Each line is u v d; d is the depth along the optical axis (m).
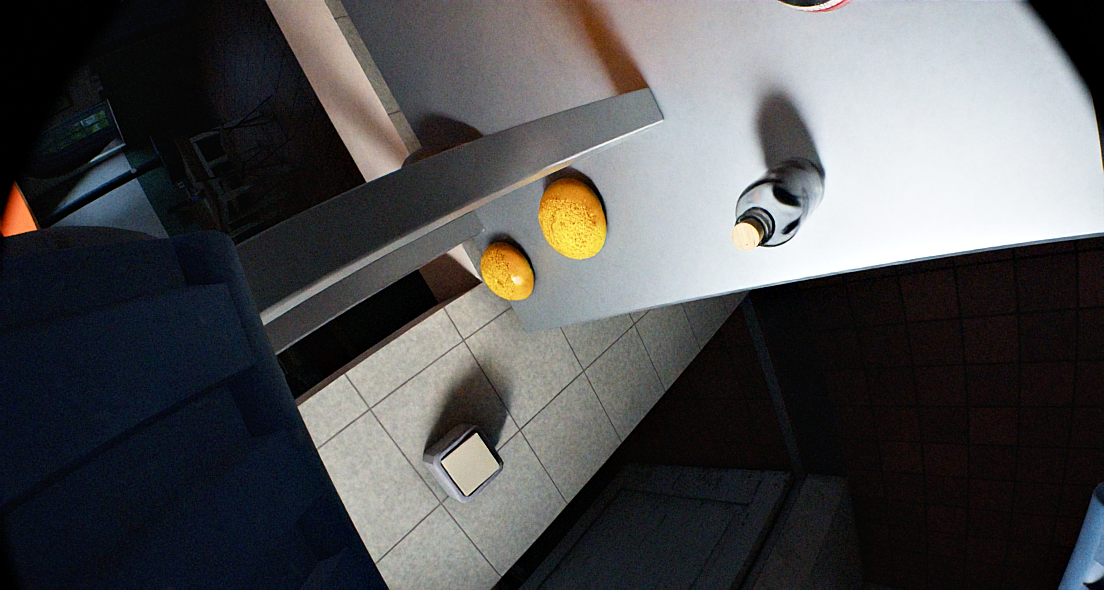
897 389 1.230
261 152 3.631
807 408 1.511
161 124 4.131
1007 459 1.073
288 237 0.148
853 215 0.251
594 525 2.208
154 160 3.992
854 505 1.610
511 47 0.333
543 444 0.644
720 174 0.295
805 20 0.200
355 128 0.558
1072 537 1.003
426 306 1.851
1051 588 1.132
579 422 0.689
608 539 2.038
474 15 0.332
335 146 2.609
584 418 0.696
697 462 2.132
